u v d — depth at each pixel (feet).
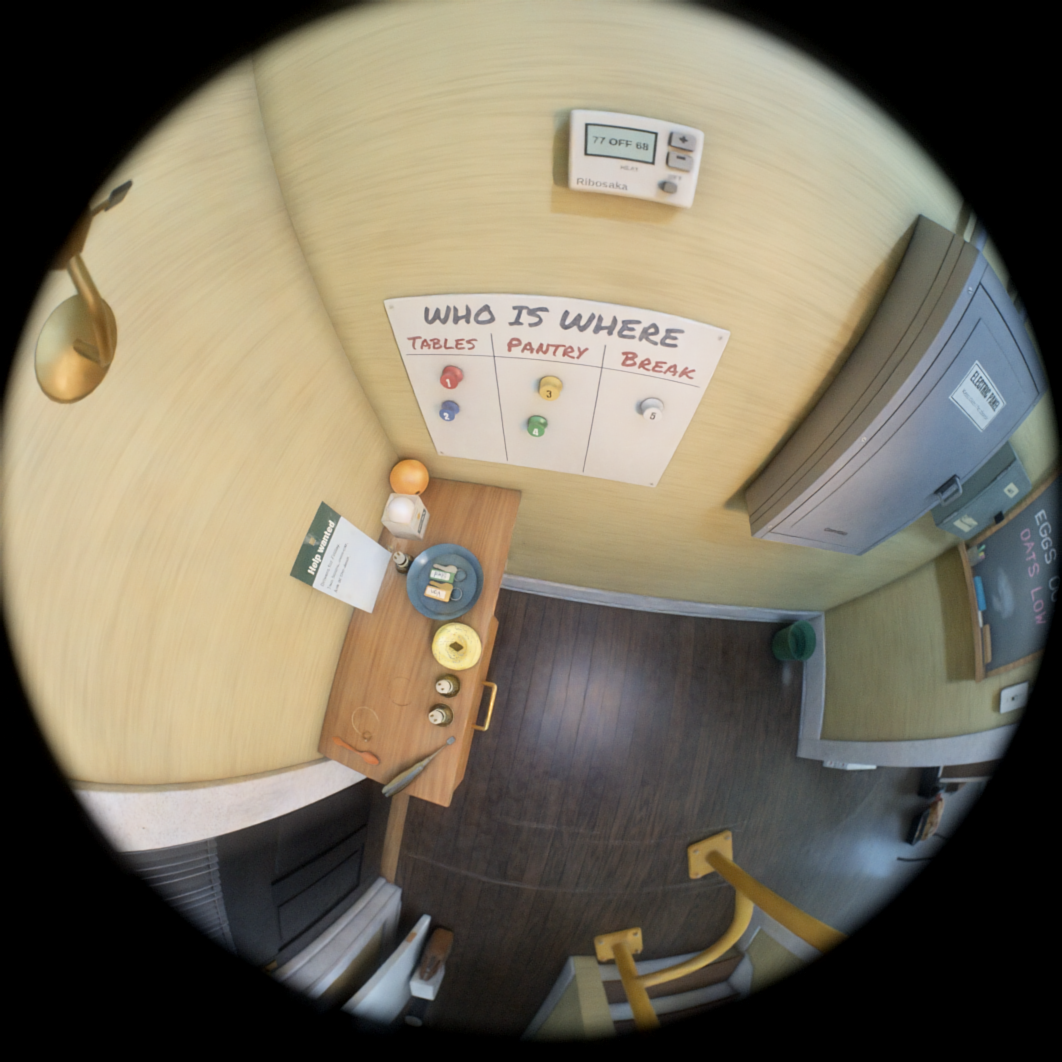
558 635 4.522
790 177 0.389
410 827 2.978
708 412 1.413
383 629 1.924
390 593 2.048
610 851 2.764
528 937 1.818
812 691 3.433
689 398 1.347
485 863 2.709
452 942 1.622
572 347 1.267
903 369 0.531
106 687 0.274
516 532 3.154
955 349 0.292
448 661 1.733
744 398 1.268
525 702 4.046
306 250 0.914
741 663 4.087
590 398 1.504
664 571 3.337
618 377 1.354
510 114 0.464
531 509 2.679
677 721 3.762
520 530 3.094
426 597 2.026
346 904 1.399
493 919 2.061
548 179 0.674
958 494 0.617
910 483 0.853
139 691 0.419
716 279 0.846
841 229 0.437
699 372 1.207
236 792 0.683
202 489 0.804
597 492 2.263
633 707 3.934
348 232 0.865
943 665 1.155
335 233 0.861
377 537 2.239
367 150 0.548
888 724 1.658
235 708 0.901
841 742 2.308
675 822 2.908
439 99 0.399
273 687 1.189
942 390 0.435
